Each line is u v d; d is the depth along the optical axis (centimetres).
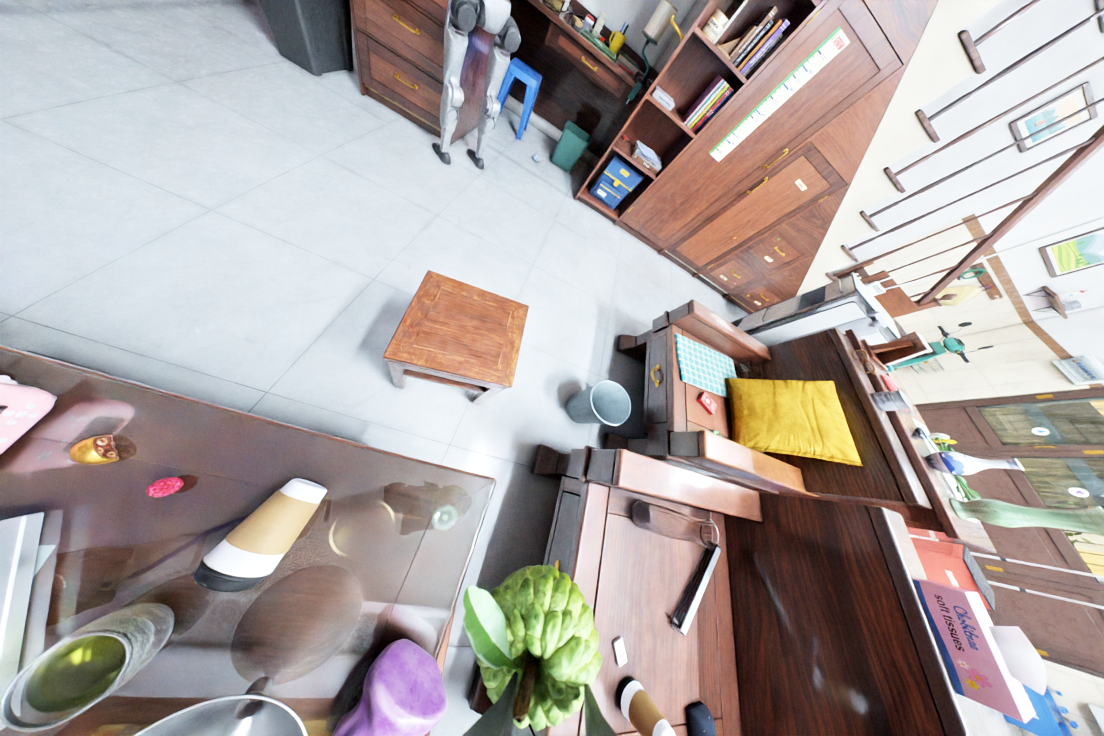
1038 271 229.6
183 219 80.9
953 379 304.5
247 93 110.4
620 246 203.9
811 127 133.6
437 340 64.8
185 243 78.6
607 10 159.5
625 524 67.3
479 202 150.3
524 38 178.0
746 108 133.6
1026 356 267.2
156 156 84.3
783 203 169.7
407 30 115.7
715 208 183.1
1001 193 189.6
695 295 229.3
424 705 23.6
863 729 45.7
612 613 56.7
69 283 63.4
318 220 101.9
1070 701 179.5
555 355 128.7
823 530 63.6
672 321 118.8
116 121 82.7
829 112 126.9
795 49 111.9
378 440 81.7
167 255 75.3
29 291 59.6
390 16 112.6
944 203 204.5
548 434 109.5
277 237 92.2
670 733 42.9
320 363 82.9
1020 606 213.6
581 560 58.5
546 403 115.3
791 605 61.8
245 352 75.1
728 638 66.7
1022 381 262.9
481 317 73.5
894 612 49.4
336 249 100.5
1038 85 142.9
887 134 128.4
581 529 61.8
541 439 107.2
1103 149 156.9
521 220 160.9
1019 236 210.4
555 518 73.6
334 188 111.1
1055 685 186.3
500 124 200.7
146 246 73.8
